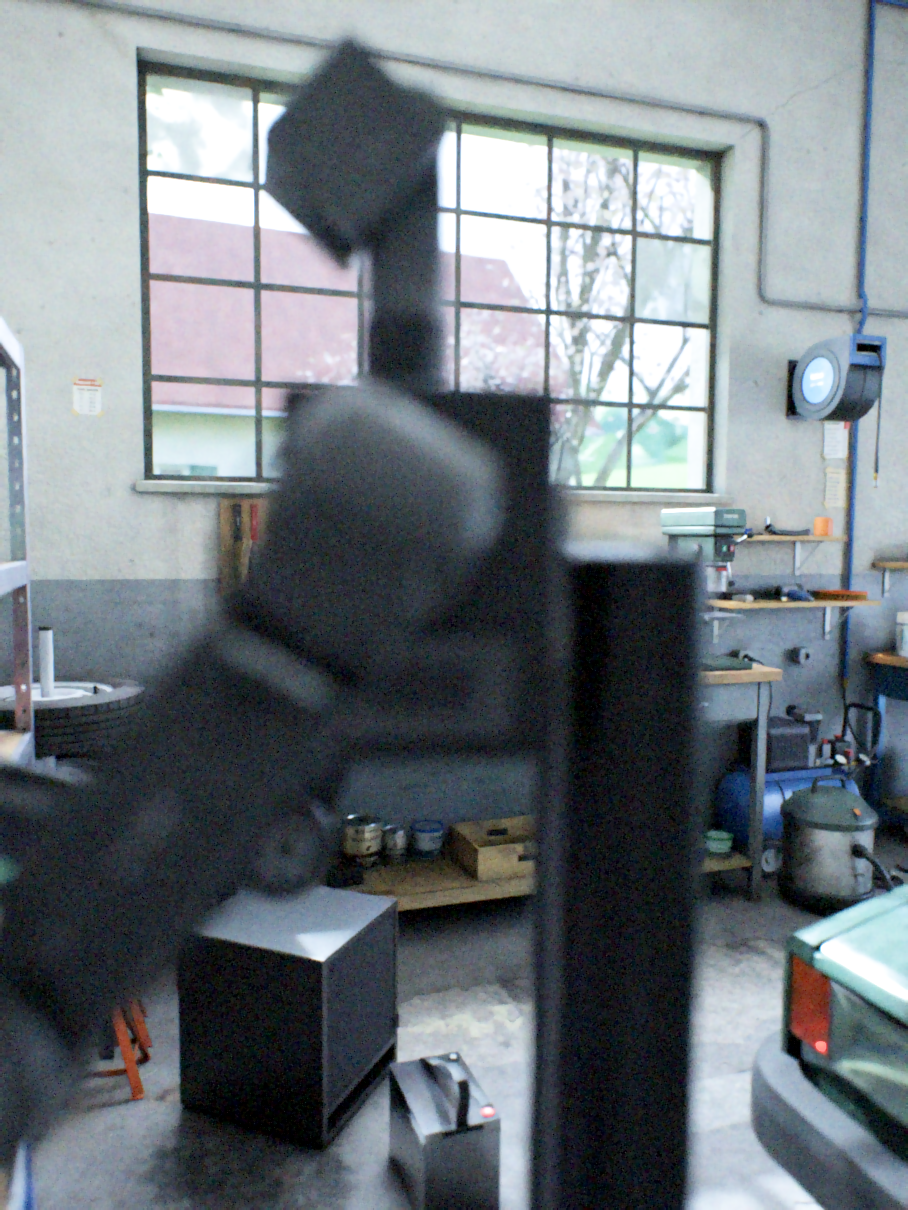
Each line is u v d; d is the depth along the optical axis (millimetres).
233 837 397
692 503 3958
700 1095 2305
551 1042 659
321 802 818
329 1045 2090
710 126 3848
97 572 3223
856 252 4129
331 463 405
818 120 4015
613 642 587
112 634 3252
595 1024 610
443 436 436
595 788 600
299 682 401
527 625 546
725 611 4053
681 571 585
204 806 397
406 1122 1938
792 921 3349
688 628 589
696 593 589
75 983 383
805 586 4181
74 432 3163
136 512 3250
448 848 3631
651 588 584
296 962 2070
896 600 4352
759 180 3942
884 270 4185
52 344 3121
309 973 2058
